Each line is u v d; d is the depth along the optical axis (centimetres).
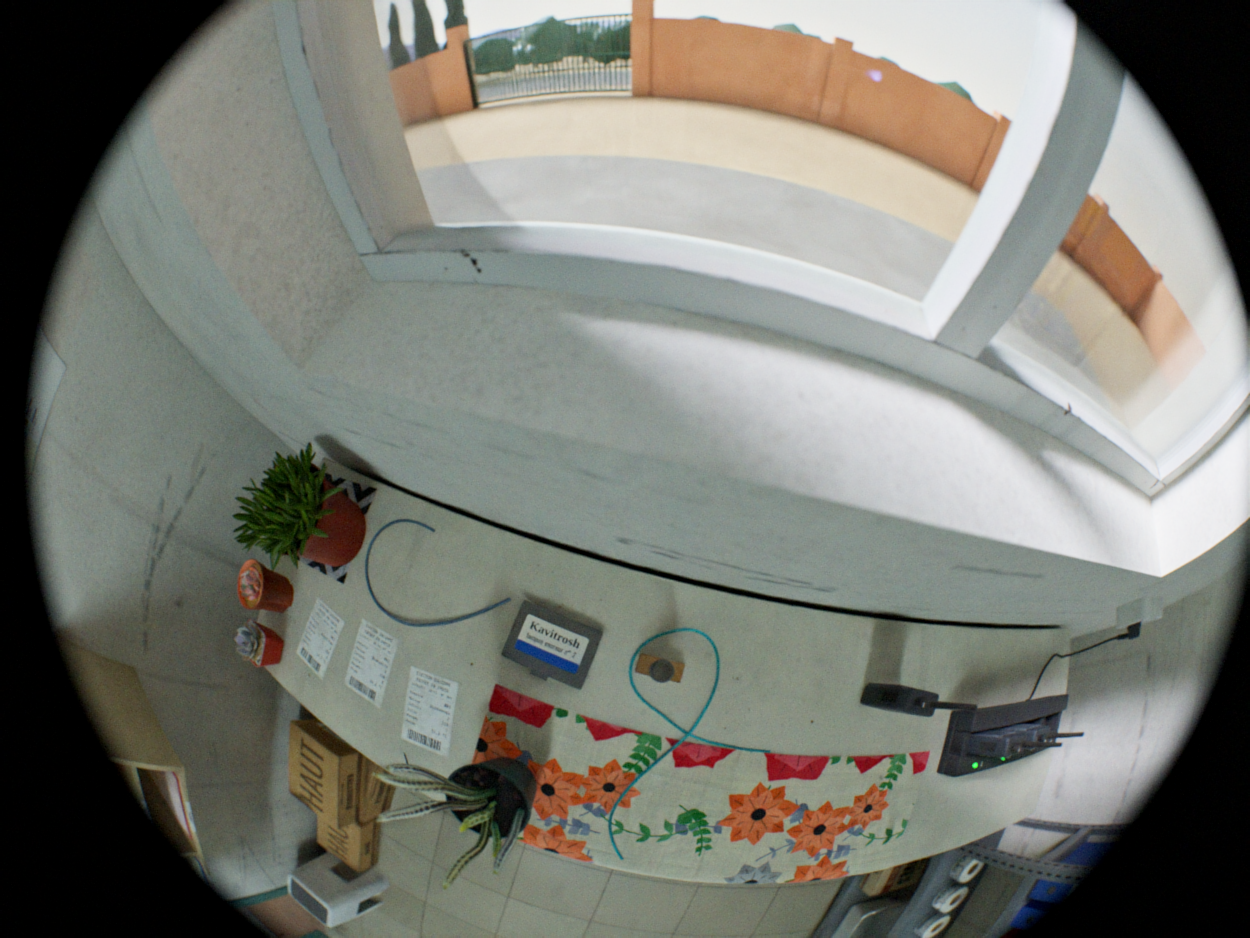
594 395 23.8
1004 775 26.5
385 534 50.7
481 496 42.4
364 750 33.5
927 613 42.0
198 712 30.7
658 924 59.5
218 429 51.2
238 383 40.3
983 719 29.8
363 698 37.8
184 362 37.4
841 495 20.5
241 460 59.8
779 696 40.7
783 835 29.9
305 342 25.6
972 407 24.0
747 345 26.1
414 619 44.7
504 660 43.0
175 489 38.7
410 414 26.5
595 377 24.5
